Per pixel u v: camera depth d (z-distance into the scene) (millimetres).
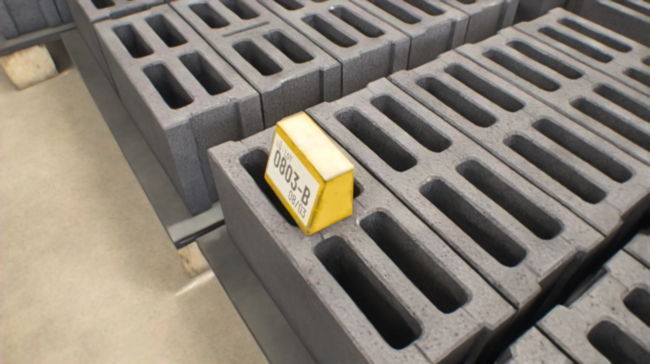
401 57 832
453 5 906
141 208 954
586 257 506
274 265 552
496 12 935
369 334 420
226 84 723
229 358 730
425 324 427
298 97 753
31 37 1206
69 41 1187
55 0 1208
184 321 775
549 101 678
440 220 516
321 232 503
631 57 772
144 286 822
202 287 822
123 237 900
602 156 604
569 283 551
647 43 886
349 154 605
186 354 734
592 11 951
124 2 915
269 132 624
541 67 745
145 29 833
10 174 1024
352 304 441
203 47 785
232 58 759
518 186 553
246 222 582
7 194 980
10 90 1262
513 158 589
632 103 691
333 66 748
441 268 476
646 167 578
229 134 714
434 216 520
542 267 471
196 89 696
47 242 890
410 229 506
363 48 783
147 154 875
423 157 589
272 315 639
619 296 446
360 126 675
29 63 1239
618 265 472
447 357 417
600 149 604
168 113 653
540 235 549
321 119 644
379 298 485
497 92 710
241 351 739
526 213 554
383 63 826
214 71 748
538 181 559
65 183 1005
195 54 785
